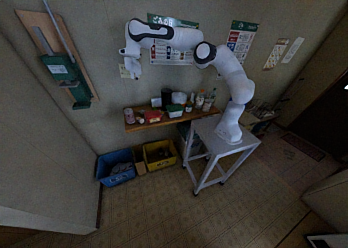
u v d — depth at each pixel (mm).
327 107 1795
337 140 1776
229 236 988
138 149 1419
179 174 1399
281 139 2083
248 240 978
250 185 1360
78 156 915
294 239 1006
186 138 1220
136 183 1276
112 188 1216
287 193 1319
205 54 536
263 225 1067
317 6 1196
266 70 1535
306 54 1682
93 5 594
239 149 741
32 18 533
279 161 1679
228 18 909
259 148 1858
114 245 894
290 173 1533
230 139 747
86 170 985
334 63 1605
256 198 1250
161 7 706
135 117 938
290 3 1047
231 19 924
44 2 494
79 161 913
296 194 1318
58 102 804
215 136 796
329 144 1861
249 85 555
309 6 1155
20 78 573
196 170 1459
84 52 694
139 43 629
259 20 1030
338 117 1718
